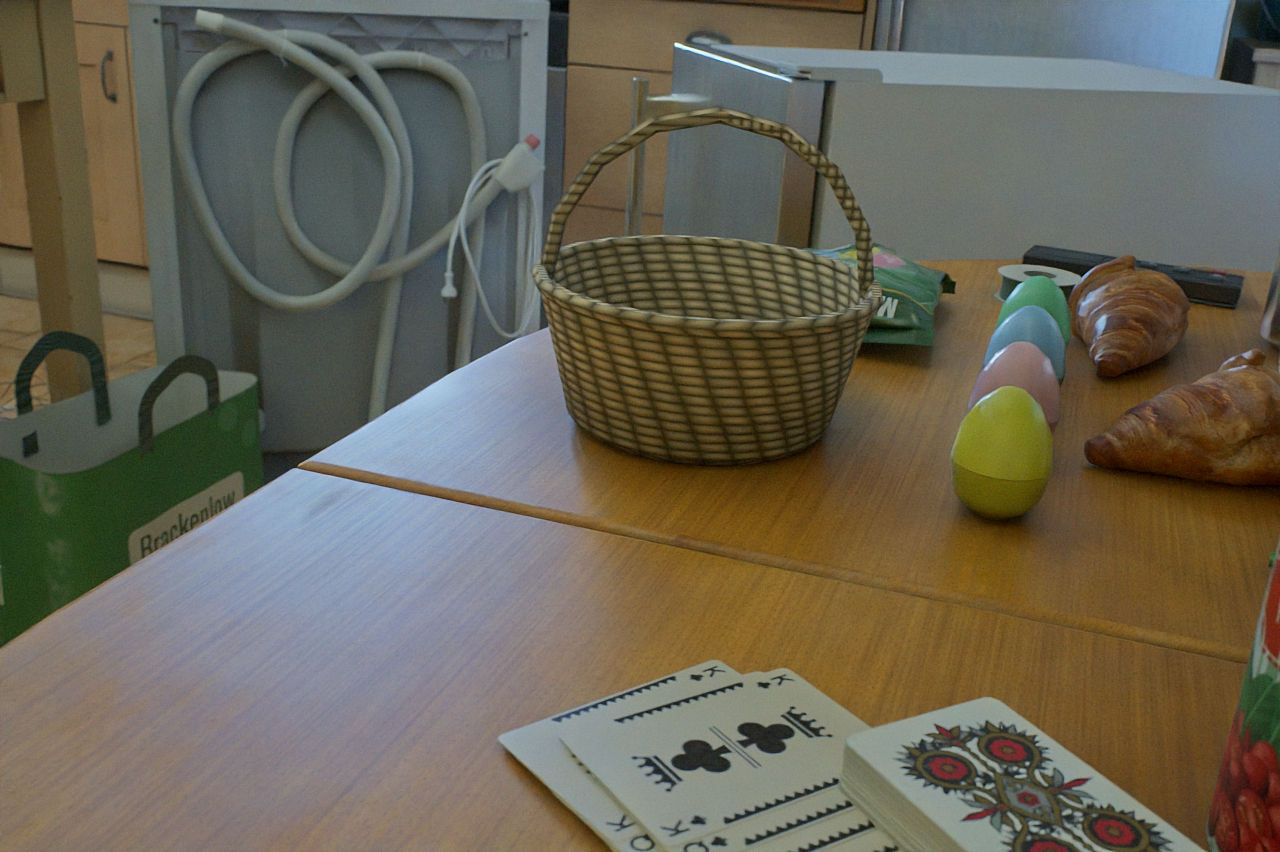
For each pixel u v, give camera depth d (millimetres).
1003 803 338
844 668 443
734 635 460
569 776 372
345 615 458
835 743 390
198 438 1744
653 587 491
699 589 492
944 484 604
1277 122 1341
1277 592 330
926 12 2295
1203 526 575
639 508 558
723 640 457
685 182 1501
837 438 652
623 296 703
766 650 452
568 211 623
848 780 362
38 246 1847
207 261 1948
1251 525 579
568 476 587
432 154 1998
